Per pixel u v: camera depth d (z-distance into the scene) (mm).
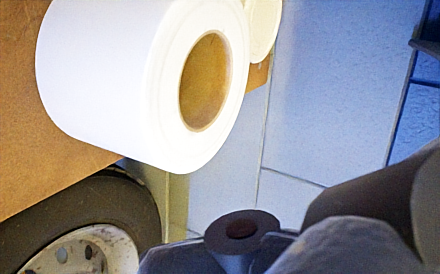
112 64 272
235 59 358
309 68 685
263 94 744
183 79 383
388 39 609
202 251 79
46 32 300
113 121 288
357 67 645
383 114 650
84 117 304
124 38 269
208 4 299
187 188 920
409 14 584
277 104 737
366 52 631
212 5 304
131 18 271
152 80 266
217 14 313
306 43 673
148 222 782
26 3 290
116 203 679
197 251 79
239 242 78
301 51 682
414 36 590
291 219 807
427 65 595
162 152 298
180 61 287
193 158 341
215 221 86
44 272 620
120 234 725
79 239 690
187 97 376
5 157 308
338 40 645
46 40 300
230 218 86
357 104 665
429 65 593
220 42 341
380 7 600
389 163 671
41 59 303
